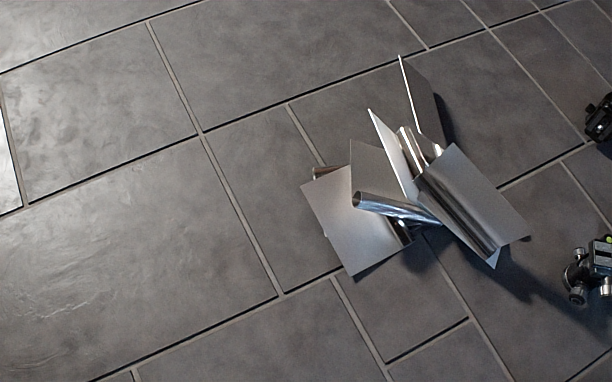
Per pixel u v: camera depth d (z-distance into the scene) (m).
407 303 0.707
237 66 0.892
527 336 0.690
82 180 0.776
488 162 0.821
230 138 0.821
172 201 0.764
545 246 0.755
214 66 0.890
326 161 0.808
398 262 0.735
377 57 0.915
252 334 0.678
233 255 0.729
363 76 0.893
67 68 0.879
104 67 0.882
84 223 0.741
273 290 0.708
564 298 0.717
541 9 1.010
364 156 0.741
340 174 0.766
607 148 0.848
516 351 0.679
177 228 0.745
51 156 0.792
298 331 0.683
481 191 0.638
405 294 0.713
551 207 0.787
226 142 0.817
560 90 0.904
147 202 0.762
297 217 0.761
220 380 0.648
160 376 0.646
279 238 0.745
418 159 0.756
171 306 0.690
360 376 0.658
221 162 0.800
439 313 0.701
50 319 0.671
